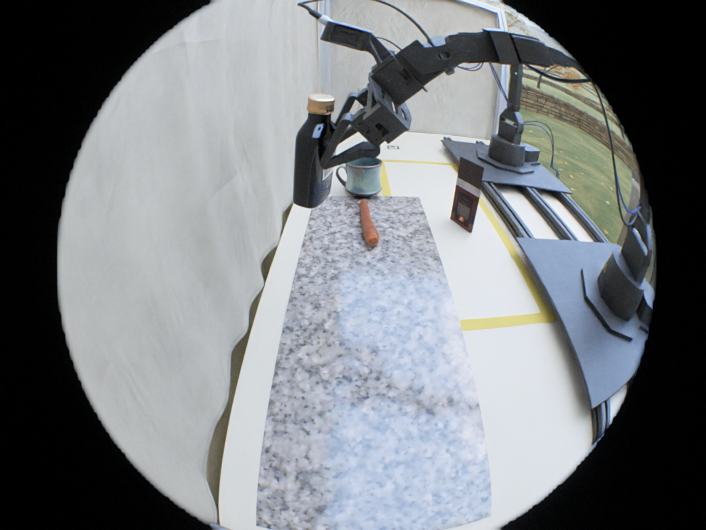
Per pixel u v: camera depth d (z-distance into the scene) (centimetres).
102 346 13.1
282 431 29.4
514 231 58.7
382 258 53.4
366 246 56.2
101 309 13.6
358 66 104.3
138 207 17.5
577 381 31.2
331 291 47.2
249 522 19.0
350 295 46.5
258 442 28.1
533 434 26.7
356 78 108.0
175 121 20.6
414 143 108.7
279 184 62.4
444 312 43.4
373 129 27.1
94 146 10.2
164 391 20.4
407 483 24.4
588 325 34.7
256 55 35.4
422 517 20.6
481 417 30.0
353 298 46.0
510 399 31.4
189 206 26.0
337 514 21.5
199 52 20.8
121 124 12.9
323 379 35.2
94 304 12.8
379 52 24.8
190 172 24.7
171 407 21.0
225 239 35.4
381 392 33.7
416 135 118.6
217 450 31.2
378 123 27.0
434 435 28.9
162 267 21.4
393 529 19.6
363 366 36.7
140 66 11.9
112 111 10.8
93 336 12.2
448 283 48.2
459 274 50.1
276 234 56.3
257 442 28.1
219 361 32.2
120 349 15.3
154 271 19.9
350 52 100.3
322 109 29.4
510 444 26.4
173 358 22.2
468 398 32.2
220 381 31.0
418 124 121.8
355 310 44.1
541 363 34.9
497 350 37.6
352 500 23.0
